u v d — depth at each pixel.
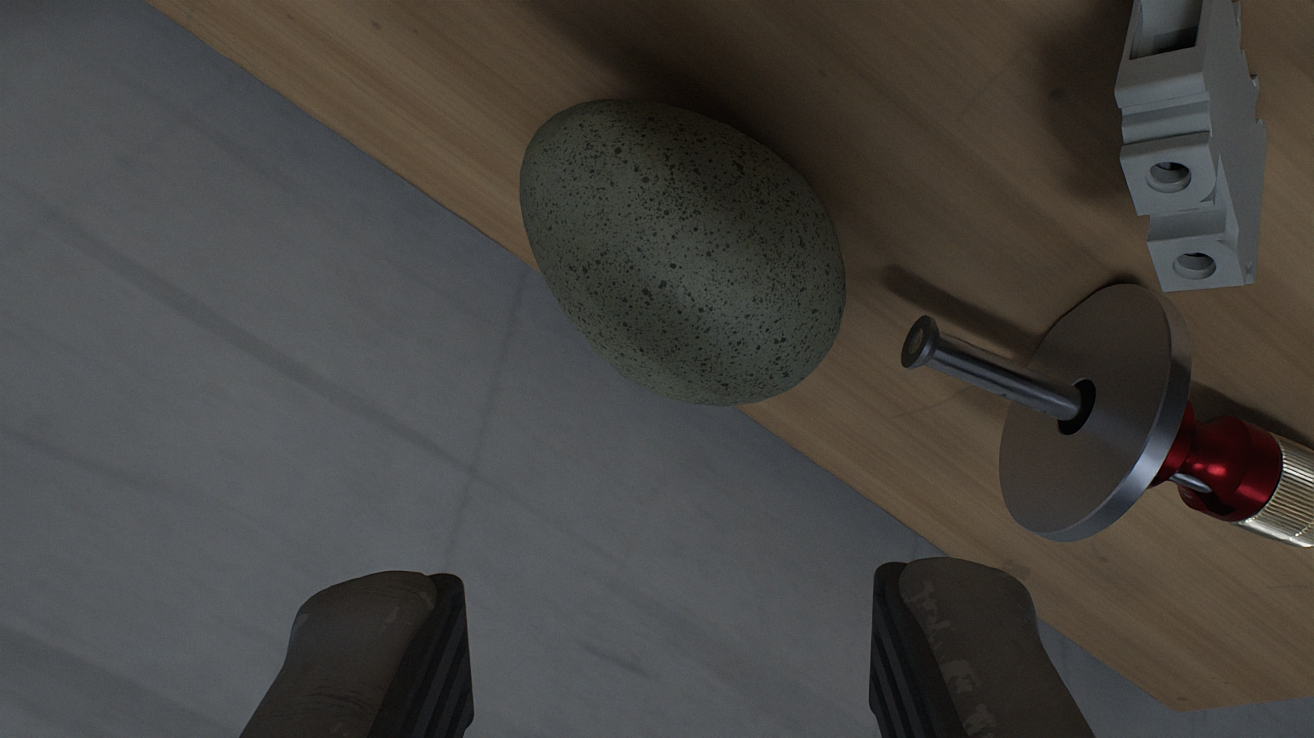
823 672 0.341
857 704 0.344
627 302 0.218
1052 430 0.245
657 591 0.321
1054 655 0.398
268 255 0.296
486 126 0.277
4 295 0.259
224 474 0.270
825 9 0.219
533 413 0.320
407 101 0.280
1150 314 0.227
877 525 0.375
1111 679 0.409
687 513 0.336
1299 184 0.214
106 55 0.293
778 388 0.237
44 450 0.251
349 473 0.286
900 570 0.101
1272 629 0.333
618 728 0.299
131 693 0.243
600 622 0.307
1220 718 0.433
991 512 0.335
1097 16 0.201
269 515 0.272
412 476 0.294
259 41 0.281
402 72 0.272
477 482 0.303
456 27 0.255
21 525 0.244
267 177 0.304
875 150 0.241
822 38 0.224
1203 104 0.161
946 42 0.215
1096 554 0.334
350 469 0.286
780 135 0.247
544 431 0.320
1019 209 0.241
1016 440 0.258
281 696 0.084
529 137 0.275
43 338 0.260
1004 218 0.244
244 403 0.278
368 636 0.090
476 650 0.286
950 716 0.082
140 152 0.288
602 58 0.247
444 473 0.299
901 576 0.099
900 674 0.091
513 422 0.316
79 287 0.268
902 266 0.266
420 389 0.304
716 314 0.216
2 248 0.262
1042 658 0.089
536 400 0.322
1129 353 0.229
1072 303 0.257
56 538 0.246
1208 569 0.320
